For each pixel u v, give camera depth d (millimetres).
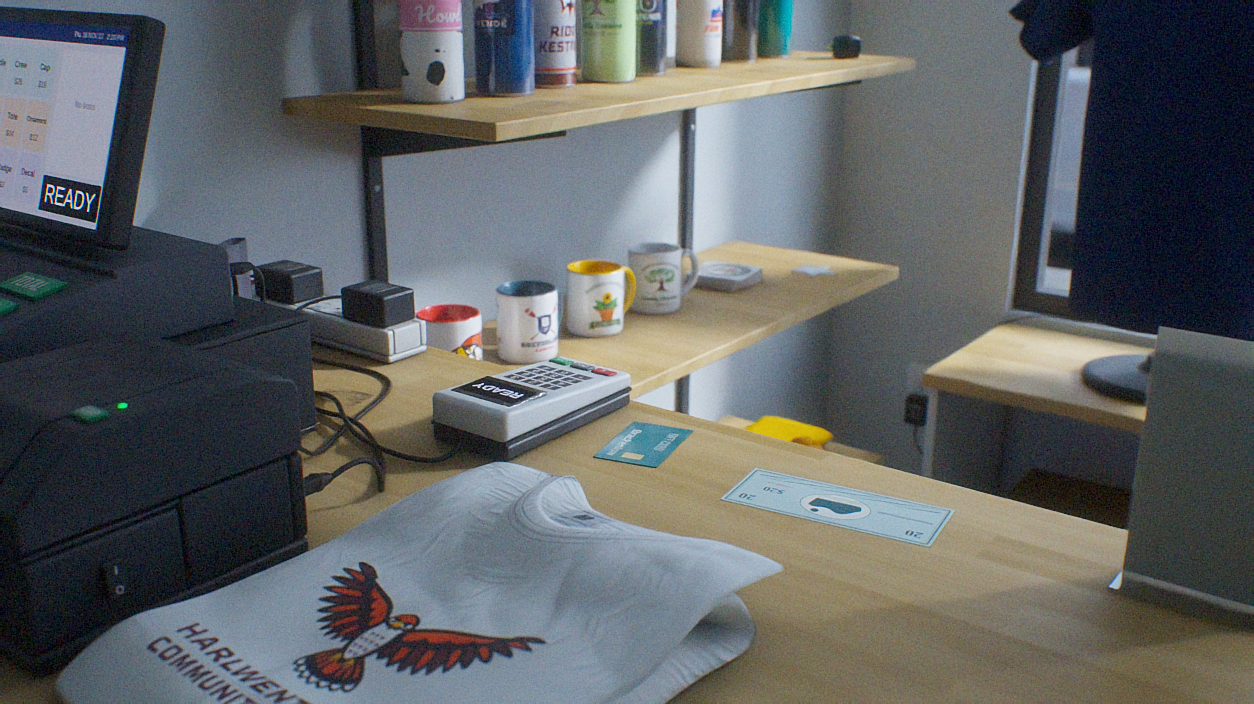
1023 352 2390
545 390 1025
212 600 709
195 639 663
